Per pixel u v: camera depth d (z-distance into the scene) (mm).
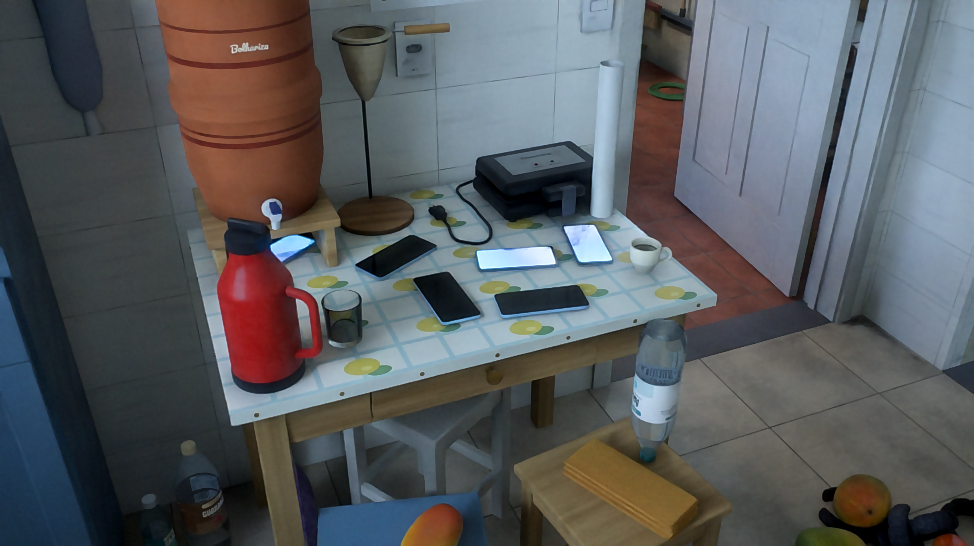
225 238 1282
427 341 1507
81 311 1874
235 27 1419
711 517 1585
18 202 1620
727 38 3154
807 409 2528
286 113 1521
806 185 2835
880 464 2334
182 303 1957
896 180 2695
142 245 1856
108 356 1949
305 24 1517
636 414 1631
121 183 1776
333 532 1550
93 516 1723
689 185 3578
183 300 1955
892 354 2759
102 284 1863
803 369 2691
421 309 1593
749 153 3140
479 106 2009
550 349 1588
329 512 1590
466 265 1729
